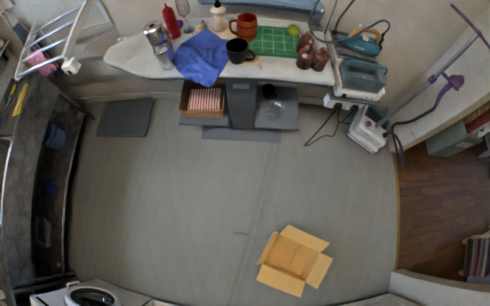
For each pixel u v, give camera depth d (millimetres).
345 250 1367
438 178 1528
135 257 1338
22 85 852
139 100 1730
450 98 837
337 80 828
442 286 648
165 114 1723
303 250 1365
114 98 1737
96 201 1468
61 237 1157
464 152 1622
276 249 1368
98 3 704
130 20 897
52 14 641
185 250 1377
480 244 951
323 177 1554
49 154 1392
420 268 1248
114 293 1018
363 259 1334
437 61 903
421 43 830
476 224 1303
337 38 854
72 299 694
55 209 1231
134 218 1440
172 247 1381
